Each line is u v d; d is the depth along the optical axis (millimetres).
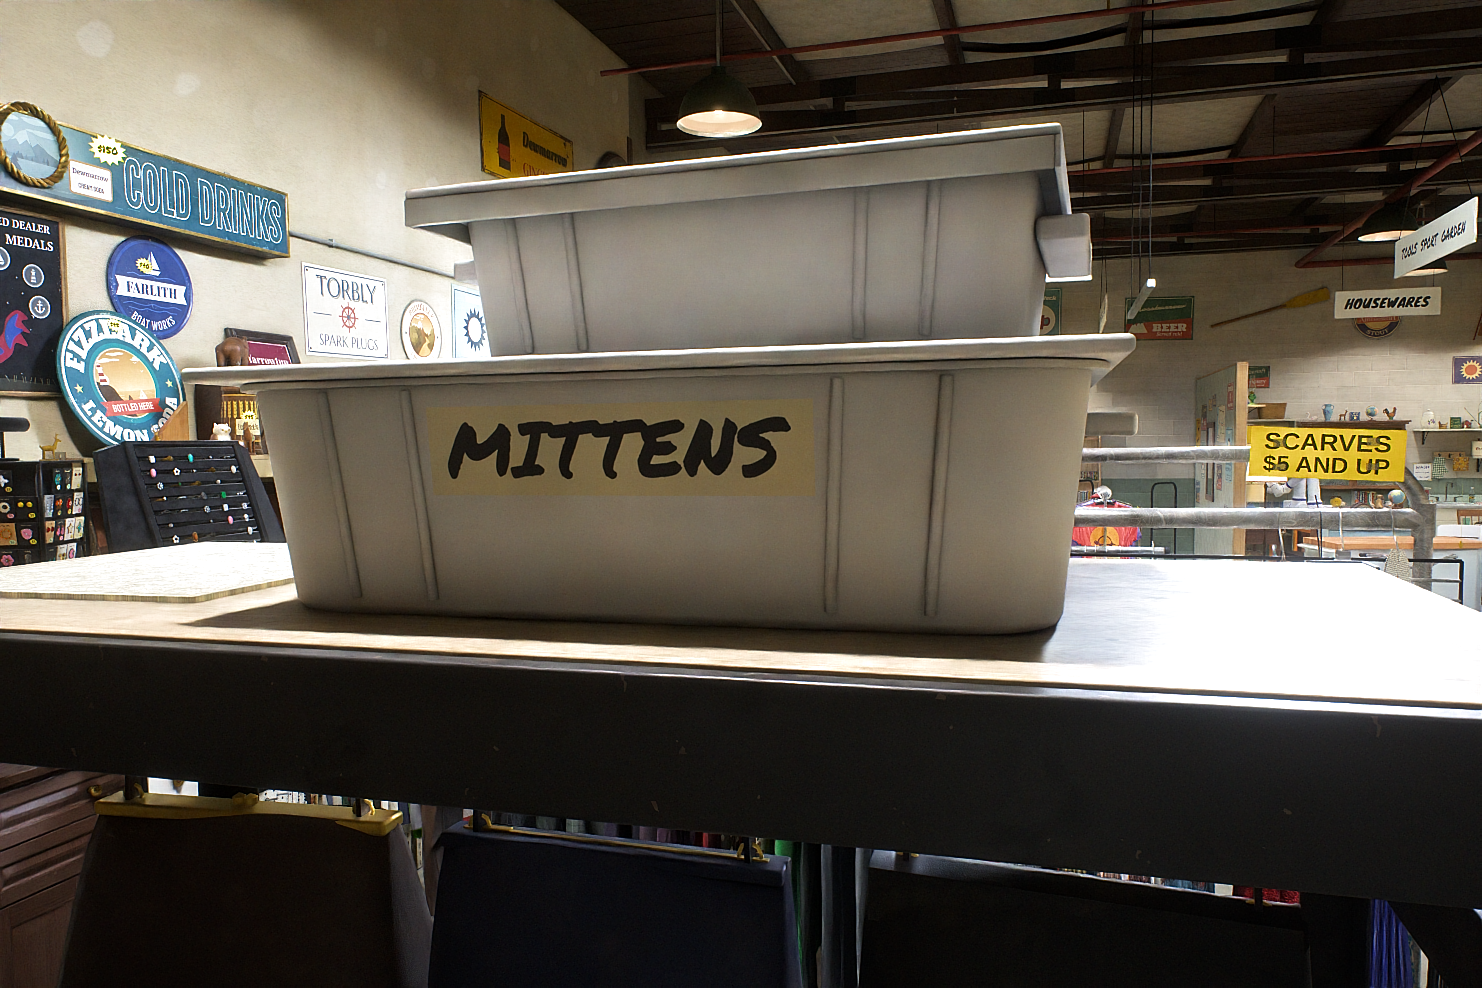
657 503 507
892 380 467
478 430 526
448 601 547
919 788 393
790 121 7980
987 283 498
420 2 5375
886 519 479
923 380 464
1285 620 512
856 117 7831
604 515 516
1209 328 14439
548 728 436
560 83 6892
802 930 1673
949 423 463
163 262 3826
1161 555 1693
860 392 472
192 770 491
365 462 547
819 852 1761
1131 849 373
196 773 490
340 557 561
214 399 3834
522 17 6399
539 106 6615
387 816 769
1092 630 492
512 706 440
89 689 505
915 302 502
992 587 472
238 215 4035
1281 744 357
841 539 486
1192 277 14458
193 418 3976
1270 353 14243
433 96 5492
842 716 400
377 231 5046
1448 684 378
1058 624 509
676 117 8265
